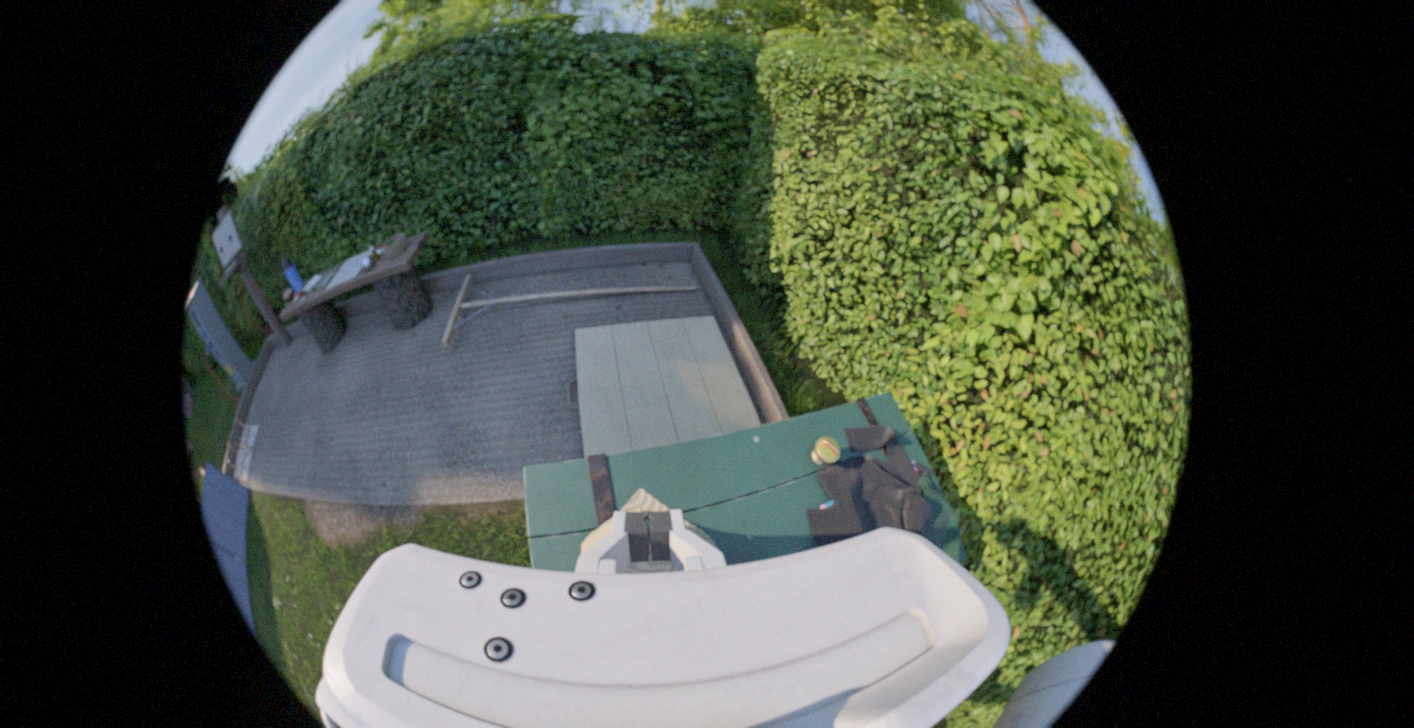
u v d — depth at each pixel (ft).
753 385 4.258
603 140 4.456
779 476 1.667
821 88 2.893
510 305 4.678
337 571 1.458
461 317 4.359
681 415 3.810
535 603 0.195
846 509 1.477
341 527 1.856
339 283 2.595
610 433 3.513
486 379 3.746
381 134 2.327
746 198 4.764
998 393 1.803
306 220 2.320
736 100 4.241
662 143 5.271
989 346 1.818
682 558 0.346
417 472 2.734
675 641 0.176
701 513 1.484
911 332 2.816
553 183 4.784
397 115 2.114
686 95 4.128
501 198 4.596
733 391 4.155
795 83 3.409
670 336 4.608
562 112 3.704
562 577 0.235
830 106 2.929
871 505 1.569
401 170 3.207
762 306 5.600
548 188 4.818
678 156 5.522
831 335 3.878
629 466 1.585
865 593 0.203
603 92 3.640
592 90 3.609
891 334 3.182
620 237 6.462
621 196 5.595
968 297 2.139
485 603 0.178
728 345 4.803
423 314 4.150
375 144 2.241
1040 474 1.255
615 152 4.960
